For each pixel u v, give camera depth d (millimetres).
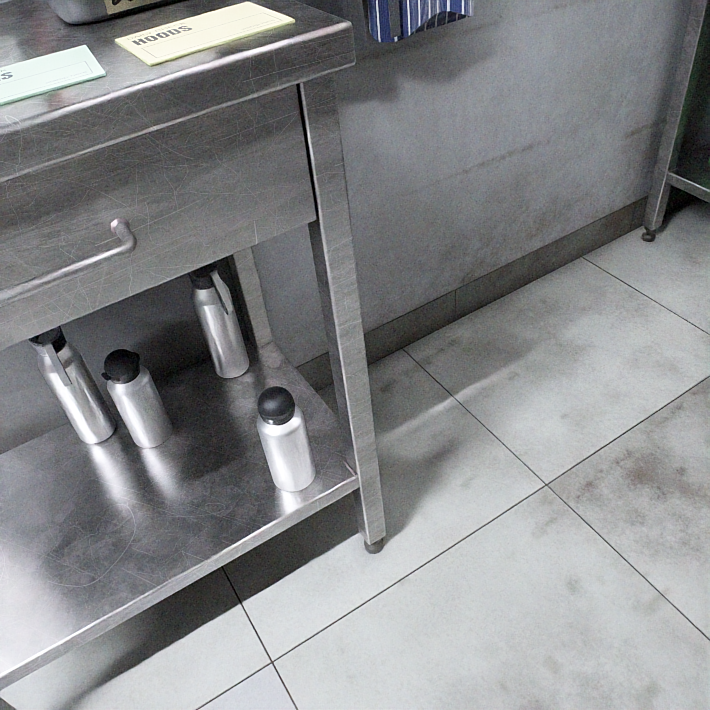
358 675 1023
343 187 680
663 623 1032
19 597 903
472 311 1635
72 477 1053
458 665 1019
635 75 1472
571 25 1285
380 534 1140
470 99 1254
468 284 1566
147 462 1062
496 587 1107
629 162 1645
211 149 579
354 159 1188
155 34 587
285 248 1218
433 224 1392
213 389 1171
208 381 1187
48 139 487
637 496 1208
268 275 1232
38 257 549
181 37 571
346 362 837
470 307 1621
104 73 523
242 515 970
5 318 563
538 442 1323
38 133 481
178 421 1122
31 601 897
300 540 1211
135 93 502
